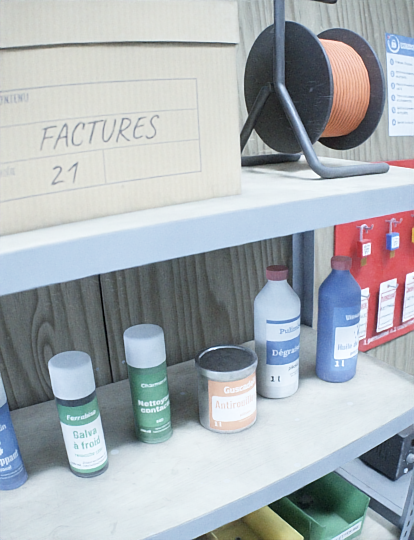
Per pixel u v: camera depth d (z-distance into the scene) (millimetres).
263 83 901
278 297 932
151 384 831
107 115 564
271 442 854
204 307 1183
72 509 706
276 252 1252
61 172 552
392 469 1341
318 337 1029
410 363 1687
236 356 906
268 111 908
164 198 628
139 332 831
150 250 551
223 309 1212
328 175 788
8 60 487
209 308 1191
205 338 1206
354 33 841
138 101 579
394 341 1600
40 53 503
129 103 574
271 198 652
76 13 507
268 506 1195
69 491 747
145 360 817
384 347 1578
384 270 1470
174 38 577
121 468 804
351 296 966
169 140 614
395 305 1540
